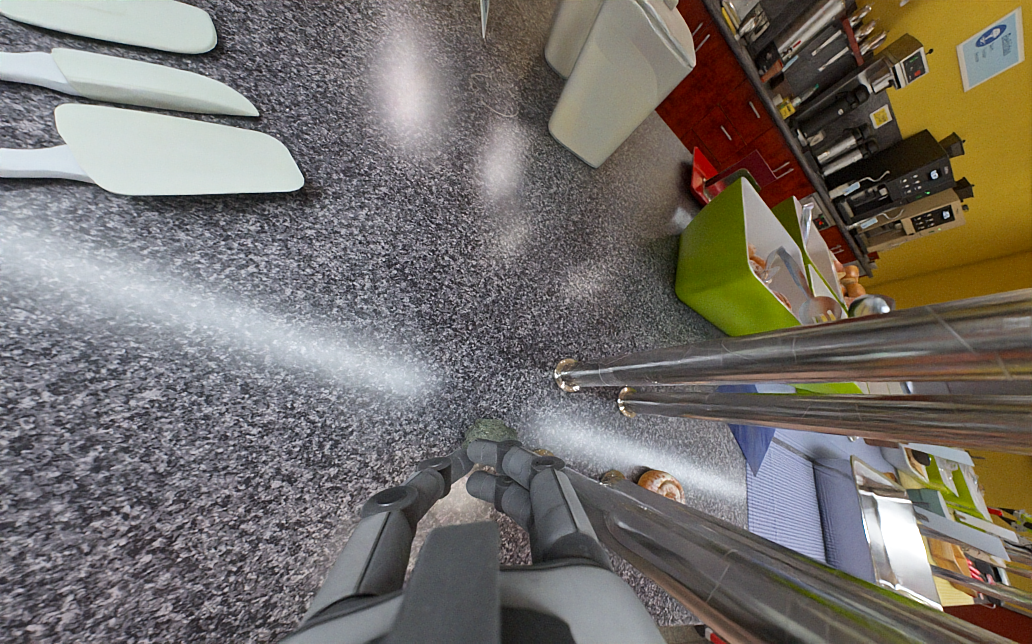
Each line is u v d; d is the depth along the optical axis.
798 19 1.693
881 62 1.804
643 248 0.406
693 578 0.088
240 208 0.161
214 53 0.174
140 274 0.133
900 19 1.746
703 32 1.696
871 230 2.662
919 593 0.604
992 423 0.106
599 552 0.065
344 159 0.201
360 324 0.179
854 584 0.115
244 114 0.169
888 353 0.080
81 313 0.121
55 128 0.131
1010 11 1.614
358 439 0.163
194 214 0.149
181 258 0.142
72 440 0.112
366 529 0.083
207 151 0.150
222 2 0.184
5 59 0.122
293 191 0.178
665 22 0.245
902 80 1.723
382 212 0.206
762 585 0.077
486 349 0.224
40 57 0.127
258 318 0.153
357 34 0.234
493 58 0.327
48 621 0.100
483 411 0.209
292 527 0.139
